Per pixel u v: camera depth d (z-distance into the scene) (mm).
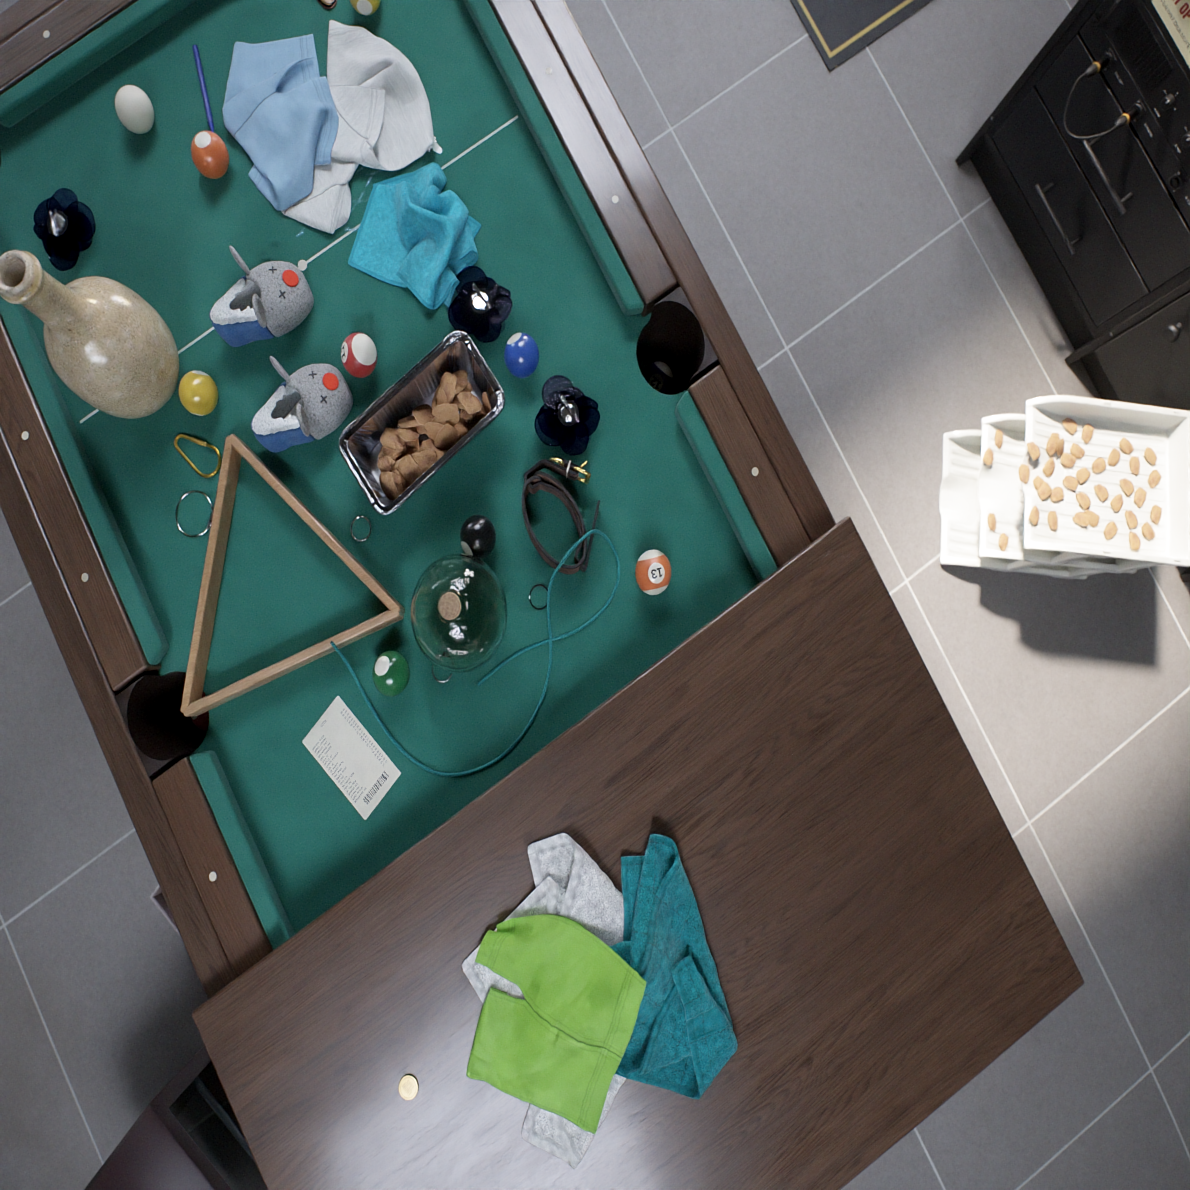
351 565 891
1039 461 1500
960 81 1822
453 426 922
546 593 924
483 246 962
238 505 931
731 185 1793
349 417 941
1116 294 1559
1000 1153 1606
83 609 878
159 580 922
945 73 1824
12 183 965
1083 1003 1635
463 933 821
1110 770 1680
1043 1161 1605
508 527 931
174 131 973
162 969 1625
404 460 901
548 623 912
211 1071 1607
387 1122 803
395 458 925
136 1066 1607
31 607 1691
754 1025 815
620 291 921
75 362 793
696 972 793
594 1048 776
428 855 828
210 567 890
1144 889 1657
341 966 817
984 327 1768
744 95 1814
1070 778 1677
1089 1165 1604
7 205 962
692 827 833
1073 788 1676
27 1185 1583
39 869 1641
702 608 924
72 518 887
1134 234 1464
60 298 741
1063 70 1450
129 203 964
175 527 927
